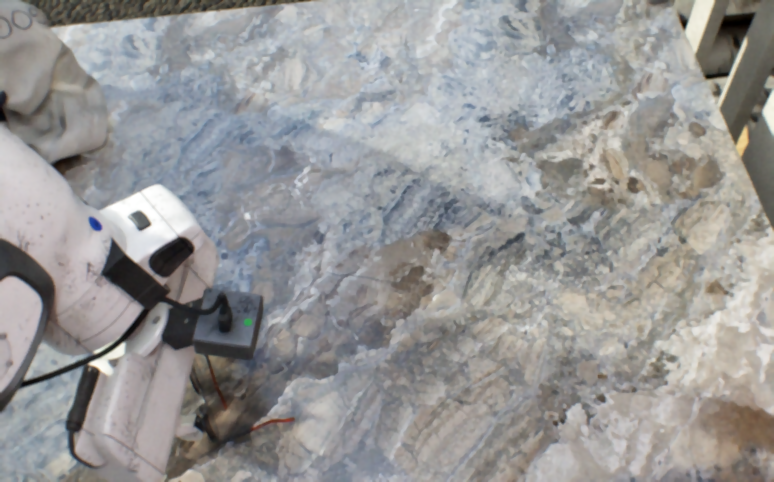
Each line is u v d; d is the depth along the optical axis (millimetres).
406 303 754
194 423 669
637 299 750
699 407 693
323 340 735
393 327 741
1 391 470
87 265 535
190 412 701
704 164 833
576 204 810
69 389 715
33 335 485
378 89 900
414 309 750
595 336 731
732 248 778
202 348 597
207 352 602
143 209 596
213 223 808
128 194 830
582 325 737
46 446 688
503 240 789
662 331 732
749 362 714
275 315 750
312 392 708
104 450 570
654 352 721
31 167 500
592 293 755
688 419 687
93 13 2096
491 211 808
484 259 778
